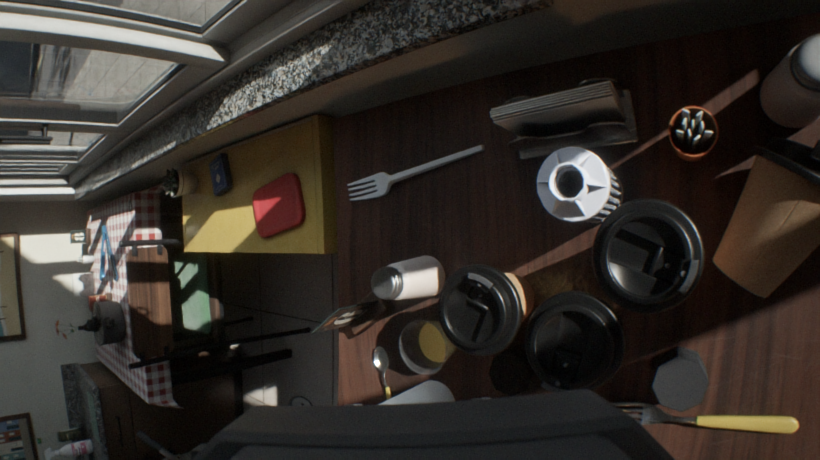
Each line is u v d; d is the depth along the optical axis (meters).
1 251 1.913
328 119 0.777
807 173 0.149
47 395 2.075
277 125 0.877
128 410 1.895
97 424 1.786
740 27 0.207
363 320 0.615
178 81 0.703
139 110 0.854
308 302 1.855
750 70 0.208
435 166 0.511
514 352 0.405
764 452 0.208
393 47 0.419
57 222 2.096
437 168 0.516
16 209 1.966
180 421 2.057
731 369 0.242
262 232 0.913
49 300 2.083
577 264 0.375
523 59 0.474
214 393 2.171
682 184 0.277
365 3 0.438
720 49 0.226
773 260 0.184
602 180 0.261
